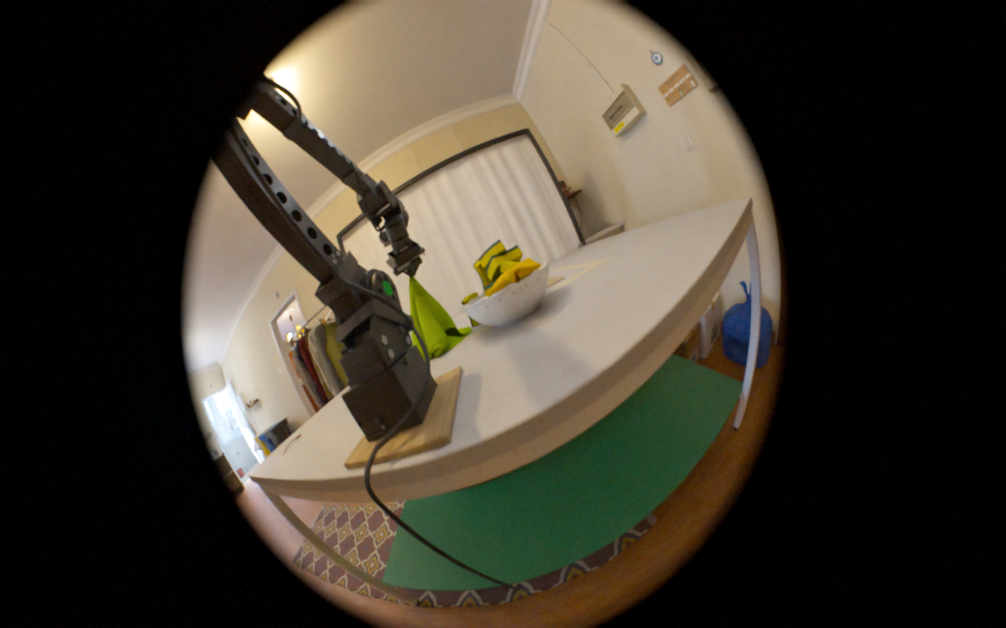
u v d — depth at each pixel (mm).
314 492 155
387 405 183
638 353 138
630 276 274
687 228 288
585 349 179
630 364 139
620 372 139
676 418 441
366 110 1047
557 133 1547
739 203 165
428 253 1225
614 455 517
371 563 454
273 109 77
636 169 971
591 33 477
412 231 1202
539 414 138
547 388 159
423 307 500
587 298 305
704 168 463
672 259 219
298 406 1871
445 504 651
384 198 374
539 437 152
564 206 1230
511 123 1749
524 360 233
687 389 490
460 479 154
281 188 107
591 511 382
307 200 1452
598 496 416
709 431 288
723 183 382
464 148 1752
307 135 153
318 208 1645
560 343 221
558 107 1295
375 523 755
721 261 137
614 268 368
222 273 871
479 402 194
